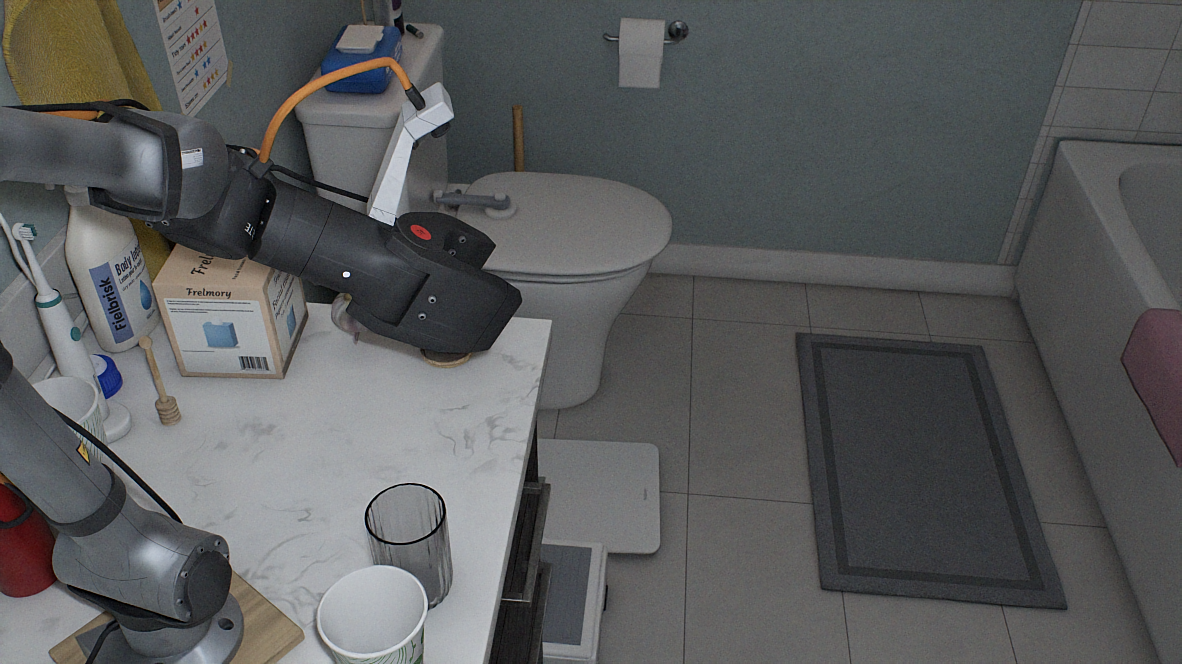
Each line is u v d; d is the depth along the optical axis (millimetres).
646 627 1857
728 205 2590
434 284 791
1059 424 2299
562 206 2121
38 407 595
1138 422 1904
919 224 2574
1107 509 2006
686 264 2701
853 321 2581
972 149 2430
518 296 835
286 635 825
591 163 2549
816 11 2254
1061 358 2285
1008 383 2406
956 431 2262
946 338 2535
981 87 2330
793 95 2384
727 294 2661
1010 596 1913
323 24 1956
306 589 877
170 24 1362
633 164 2540
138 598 724
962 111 2371
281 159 1793
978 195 2506
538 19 2324
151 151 632
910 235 2597
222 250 732
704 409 2315
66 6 1073
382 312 803
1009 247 2582
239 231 731
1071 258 2269
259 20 1655
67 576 738
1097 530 2058
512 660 1189
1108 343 2054
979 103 2355
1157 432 1765
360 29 1846
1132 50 2235
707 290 2673
